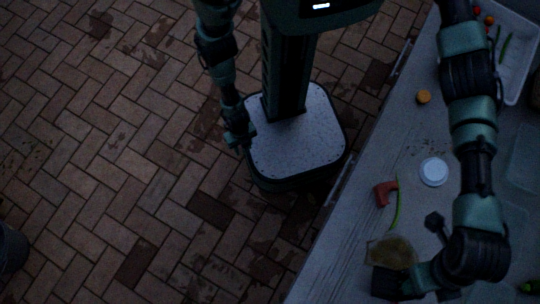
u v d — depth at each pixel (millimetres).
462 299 823
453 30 658
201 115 1980
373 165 942
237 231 1763
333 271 849
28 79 2064
